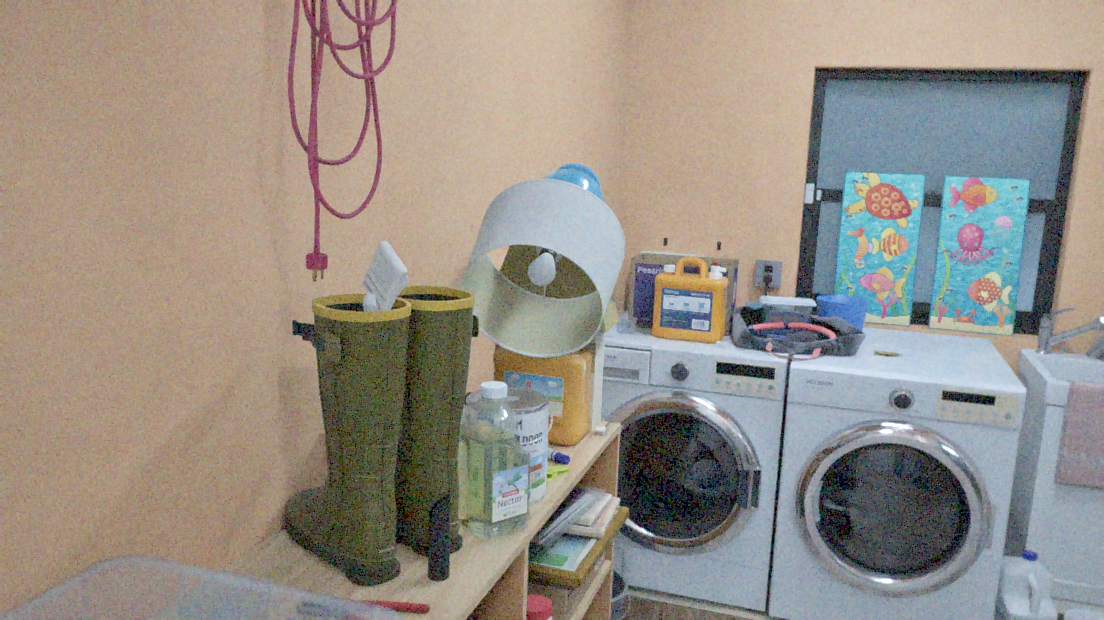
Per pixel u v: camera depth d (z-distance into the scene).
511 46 2.449
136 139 1.194
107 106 1.142
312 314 1.637
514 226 1.782
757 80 3.556
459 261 2.249
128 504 1.242
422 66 1.959
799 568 2.939
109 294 1.174
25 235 1.045
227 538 1.460
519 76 2.529
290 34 1.495
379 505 1.402
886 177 3.534
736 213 3.671
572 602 2.041
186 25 1.263
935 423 2.726
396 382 1.373
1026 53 3.246
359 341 1.323
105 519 1.204
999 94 3.406
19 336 1.050
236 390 1.446
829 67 3.486
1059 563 3.017
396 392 1.378
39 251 1.066
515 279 2.138
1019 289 3.474
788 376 3.103
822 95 3.564
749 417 2.935
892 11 3.360
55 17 1.056
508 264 2.142
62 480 1.130
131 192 1.194
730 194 3.665
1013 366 3.439
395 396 1.379
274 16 1.450
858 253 3.584
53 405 1.106
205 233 1.341
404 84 1.889
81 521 1.165
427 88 1.992
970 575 2.770
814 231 3.669
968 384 2.679
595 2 3.177
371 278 1.345
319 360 1.377
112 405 1.197
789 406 2.858
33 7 1.027
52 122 1.066
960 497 2.737
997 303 3.440
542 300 2.087
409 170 1.947
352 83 1.693
